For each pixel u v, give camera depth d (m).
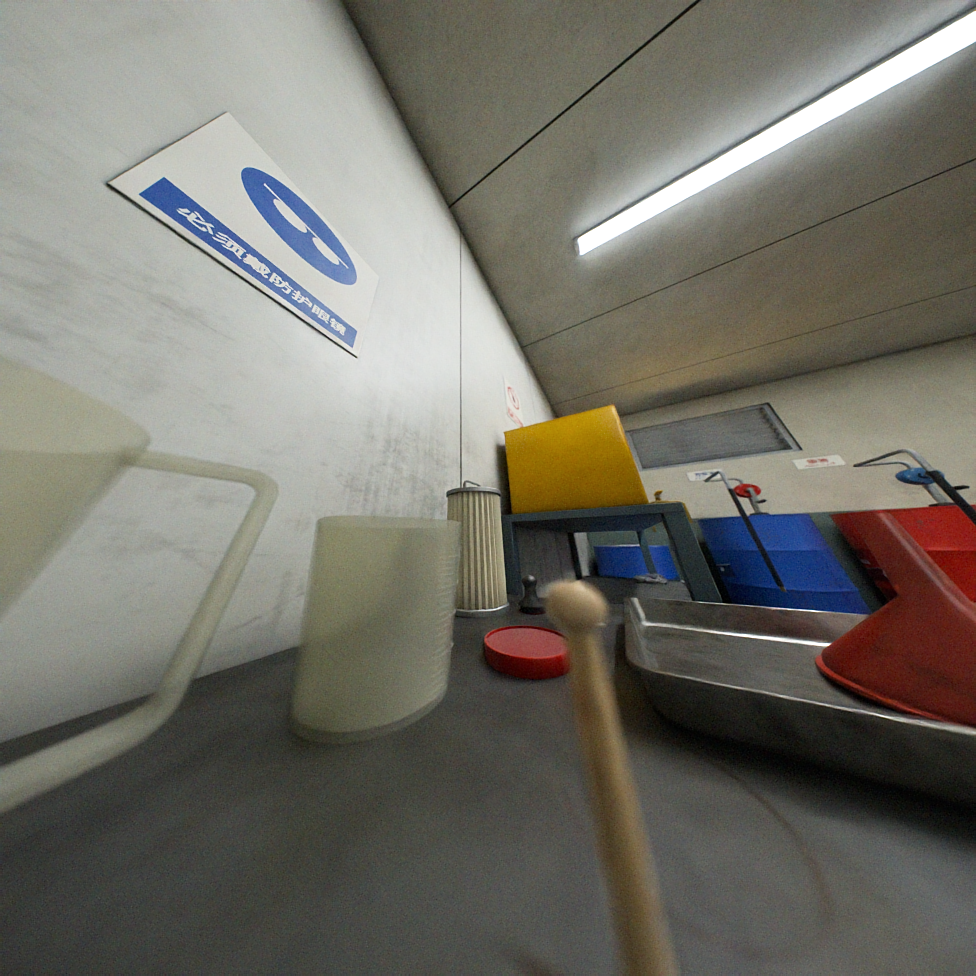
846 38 0.742
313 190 0.410
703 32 0.730
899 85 0.820
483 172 0.998
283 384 0.291
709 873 0.069
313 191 0.409
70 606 0.150
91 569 0.159
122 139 0.222
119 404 0.184
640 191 1.060
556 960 0.055
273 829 0.082
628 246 1.257
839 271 1.391
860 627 0.162
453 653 0.211
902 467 1.781
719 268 1.366
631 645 0.158
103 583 0.161
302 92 0.446
